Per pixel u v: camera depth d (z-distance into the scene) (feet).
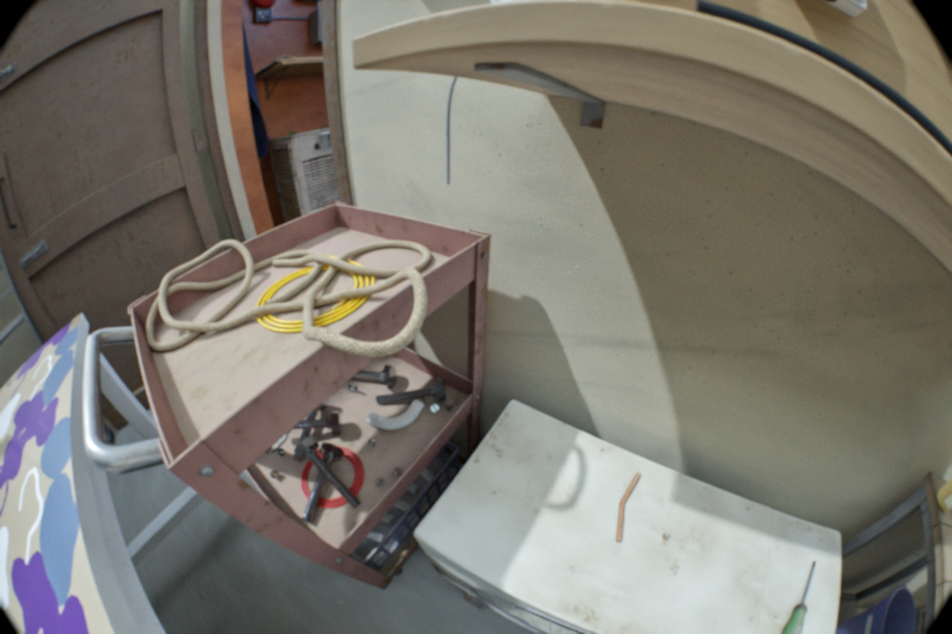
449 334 2.064
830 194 0.542
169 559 1.796
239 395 0.808
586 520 1.222
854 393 0.706
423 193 1.548
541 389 1.858
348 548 1.219
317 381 0.787
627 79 0.368
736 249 0.874
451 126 1.247
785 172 0.627
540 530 1.199
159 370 0.847
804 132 0.228
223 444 0.561
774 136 0.384
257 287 1.310
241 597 1.785
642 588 0.933
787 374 0.926
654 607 0.852
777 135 0.357
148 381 0.630
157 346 0.902
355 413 1.949
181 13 1.722
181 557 1.875
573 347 1.556
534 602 0.947
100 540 0.314
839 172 0.338
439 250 1.530
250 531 2.362
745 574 0.845
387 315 0.957
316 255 1.361
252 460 0.648
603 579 0.995
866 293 0.561
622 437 1.688
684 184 0.880
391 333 1.007
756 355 0.995
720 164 0.765
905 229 0.338
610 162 0.992
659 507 1.229
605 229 1.149
